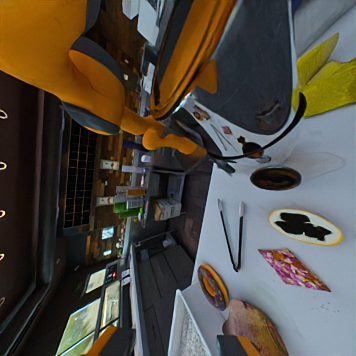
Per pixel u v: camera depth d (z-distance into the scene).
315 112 0.146
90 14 0.077
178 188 1.570
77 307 3.018
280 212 0.153
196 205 1.558
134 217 1.742
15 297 1.904
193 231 1.557
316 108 0.142
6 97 1.419
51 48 0.089
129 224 1.696
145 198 1.250
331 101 0.133
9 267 1.729
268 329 0.152
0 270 1.594
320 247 0.137
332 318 0.125
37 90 1.870
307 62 0.131
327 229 0.118
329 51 0.125
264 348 0.139
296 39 0.153
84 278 3.816
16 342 1.874
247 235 0.214
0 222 1.519
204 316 0.234
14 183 1.654
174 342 0.292
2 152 1.445
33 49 0.086
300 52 0.169
